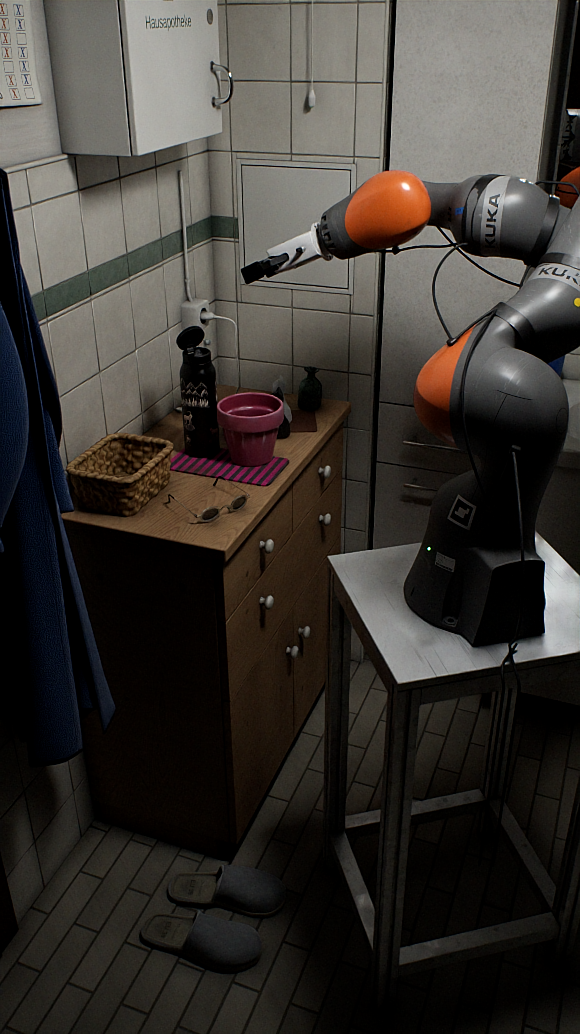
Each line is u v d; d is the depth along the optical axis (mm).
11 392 1380
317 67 2001
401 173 1588
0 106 1489
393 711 1413
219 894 1980
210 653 1812
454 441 1396
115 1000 1818
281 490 1887
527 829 2185
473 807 2087
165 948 1908
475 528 1420
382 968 1714
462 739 2452
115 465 1916
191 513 1736
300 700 2352
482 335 1393
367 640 1511
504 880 2056
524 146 1920
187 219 2142
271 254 1722
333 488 2302
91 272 1807
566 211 1573
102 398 1929
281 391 2051
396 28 1906
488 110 1914
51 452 1563
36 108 1575
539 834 2169
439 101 1940
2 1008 1806
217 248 2289
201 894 2014
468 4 1837
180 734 1959
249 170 2162
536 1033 1750
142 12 1545
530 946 1912
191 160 2111
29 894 1993
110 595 1840
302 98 2043
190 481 1898
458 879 2062
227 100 1822
